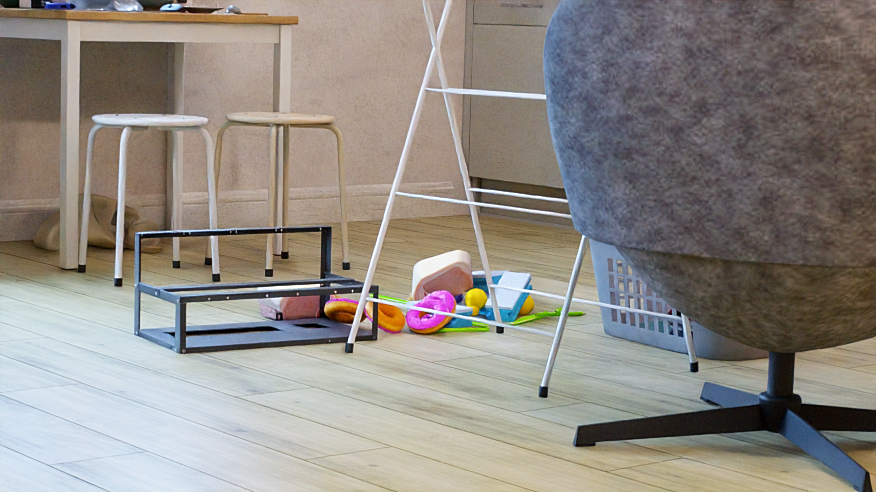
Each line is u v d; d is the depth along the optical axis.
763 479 3.200
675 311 4.377
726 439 3.500
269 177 5.421
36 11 5.470
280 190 5.884
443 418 3.611
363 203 6.961
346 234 5.620
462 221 7.042
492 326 4.694
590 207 3.323
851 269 3.134
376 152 6.992
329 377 3.980
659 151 3.183
